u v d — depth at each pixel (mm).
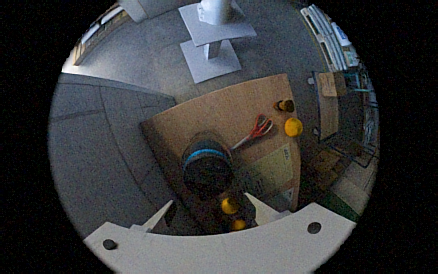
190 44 922
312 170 1287
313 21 710
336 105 1006
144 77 976
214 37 452
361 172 1163
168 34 870
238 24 433
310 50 978
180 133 411
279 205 556
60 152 73
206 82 1051
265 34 930
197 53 956
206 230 561
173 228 324
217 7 296
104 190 154
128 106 339
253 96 397
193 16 402
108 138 217
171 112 390
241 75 1055
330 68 1014
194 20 412
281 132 440
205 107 395
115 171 209
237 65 1014
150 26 803
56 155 62
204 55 967
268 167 474
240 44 963
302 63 1035
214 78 1047
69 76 86
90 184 125
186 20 407
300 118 1215
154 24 802
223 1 254
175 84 1031
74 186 85
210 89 1071
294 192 544
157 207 309
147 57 920
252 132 418
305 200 1656
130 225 173
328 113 1023
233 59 996
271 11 812
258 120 420
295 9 754
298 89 1122
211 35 448
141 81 983
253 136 423
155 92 635
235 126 420
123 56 867
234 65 1013
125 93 330
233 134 426
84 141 138
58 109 71
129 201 212
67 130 95
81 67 747
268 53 999
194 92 1067
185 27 864
